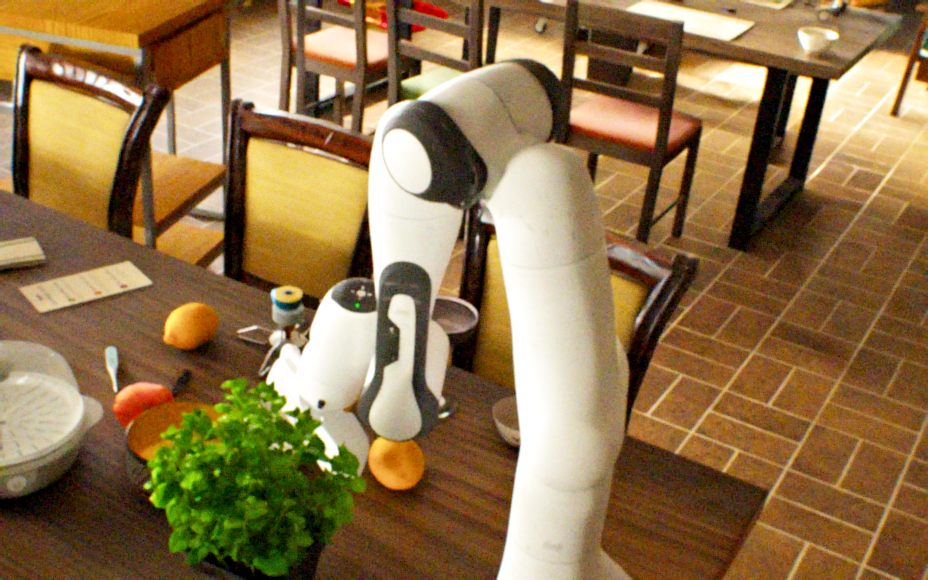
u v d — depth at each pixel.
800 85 6.031
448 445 1.743
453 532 1.569
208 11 2.998
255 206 2.516
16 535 1.496
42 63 2.688
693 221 4.394
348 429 1.527
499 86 1.159
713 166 4.915
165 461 1.154
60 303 2.014
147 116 2.545
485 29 6.490
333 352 1.436
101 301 2.036
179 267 2.169
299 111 3.799
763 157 4.008
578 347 1.177
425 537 1.556
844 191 4.783
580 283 1.156
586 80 3.759
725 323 3.709
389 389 1.364
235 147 2.510
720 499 1.679
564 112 1.215
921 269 4.180
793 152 5.142
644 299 2.035
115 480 1.609
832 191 4.773
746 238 4.161
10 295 2.029
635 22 3.562
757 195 4.075
